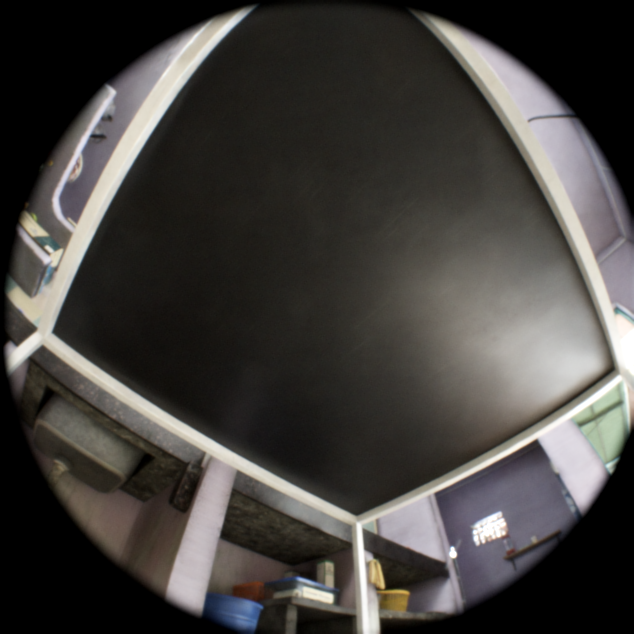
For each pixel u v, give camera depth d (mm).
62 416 871
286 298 700
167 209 594
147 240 628
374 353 782
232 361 798
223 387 847
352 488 1117
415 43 442
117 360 803
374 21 424
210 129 519
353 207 595
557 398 876
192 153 540
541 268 655
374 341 762
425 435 952
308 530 1307
